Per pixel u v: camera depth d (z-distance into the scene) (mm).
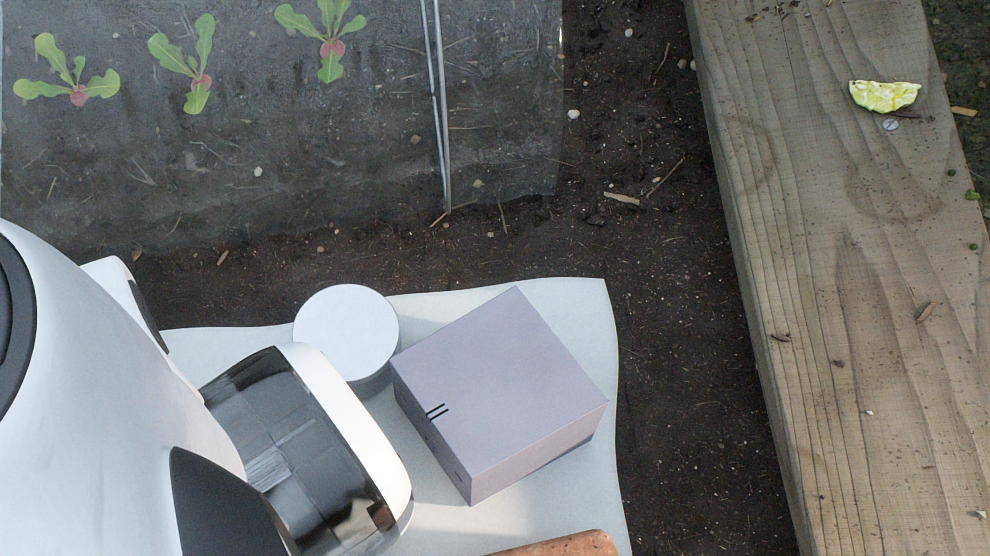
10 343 191
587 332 801
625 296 805
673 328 788
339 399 663
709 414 764
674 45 853
